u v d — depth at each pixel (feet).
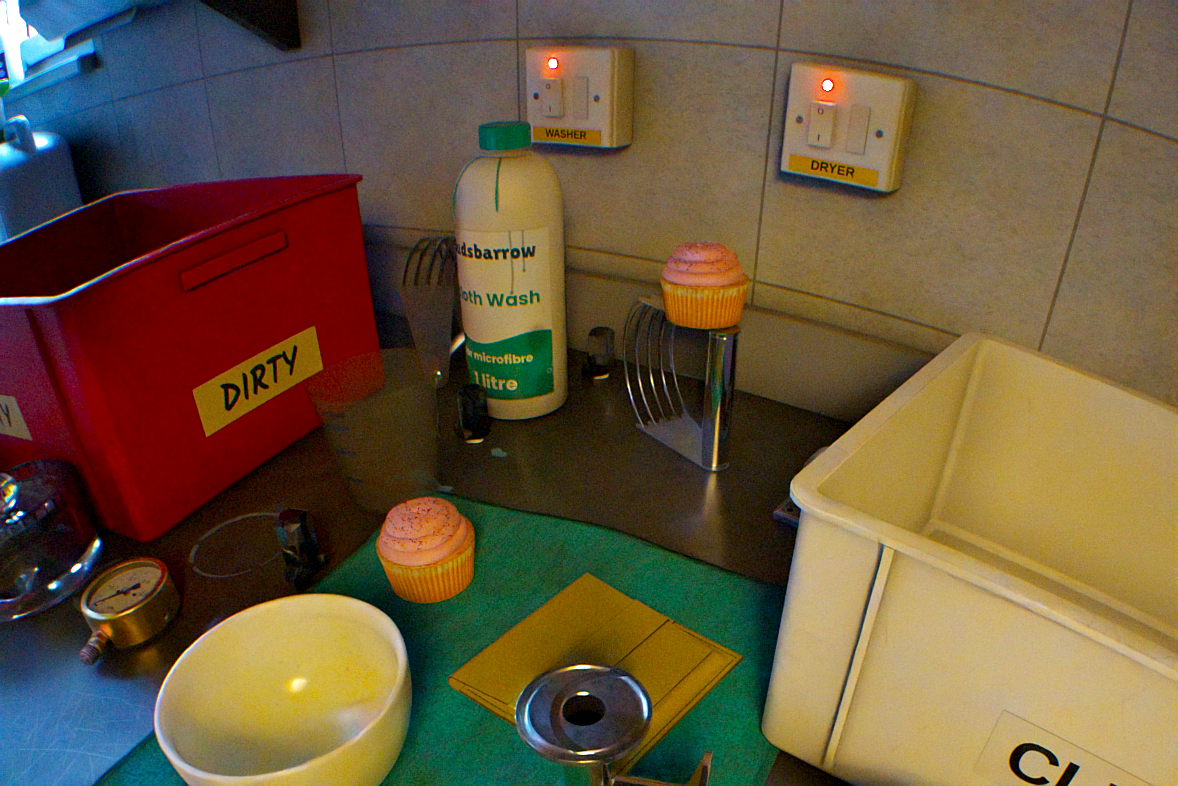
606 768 1.025
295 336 1.821
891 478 1.339
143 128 2.474
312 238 1.707
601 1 1.597
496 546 1.713
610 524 1.787
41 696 1.390
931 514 1.813
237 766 1.205
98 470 1.559
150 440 1.569
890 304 1.928
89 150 2.675
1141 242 1.494
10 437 1.650
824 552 1.047
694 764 1.352
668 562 1.697
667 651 1.483
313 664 1.293
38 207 2.543
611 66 1.647
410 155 2.187
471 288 1.806
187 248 1.407
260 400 1.817
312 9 1.853
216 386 1.671
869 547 1.002
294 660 1.280
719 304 1.625
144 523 1.659
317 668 1.296
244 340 1.683
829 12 1.421
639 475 1.929
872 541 0.993
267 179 1.811
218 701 1.204
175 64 2.170
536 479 1.901
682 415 2.141
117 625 1.421
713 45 1.595
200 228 2.021
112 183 2.786
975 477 1.699
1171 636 1.644
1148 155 1.341
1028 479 1.628
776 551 1.752
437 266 2.411
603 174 2.000
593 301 2.268
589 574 1.619
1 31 2.348
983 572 0.922
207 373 1.630
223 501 1.830
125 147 2.590
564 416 2.121
